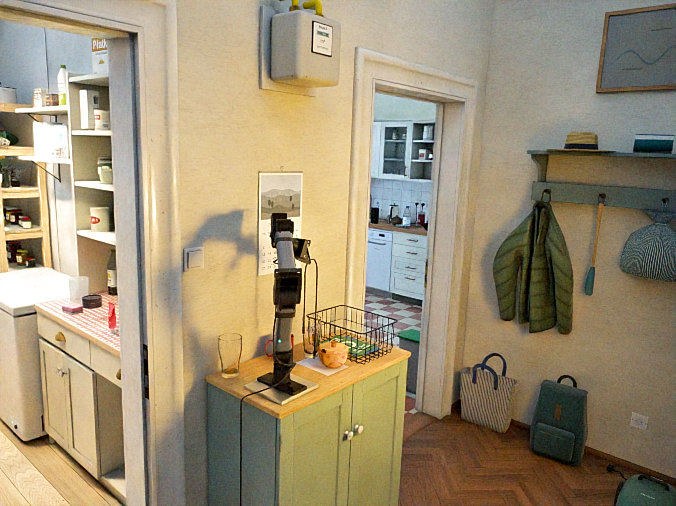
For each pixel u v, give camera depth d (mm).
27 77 3939
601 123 2949
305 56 1901
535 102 3173
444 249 3360
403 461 3036
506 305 3263
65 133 3286
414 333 3955
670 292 2823
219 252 1964
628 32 2798
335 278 2503
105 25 1502
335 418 1967
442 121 3253
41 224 3922
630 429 3034
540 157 3065
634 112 2836
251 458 1854
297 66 1890
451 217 3301
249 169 2012
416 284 6131
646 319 2914
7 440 3096
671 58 2687
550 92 3109
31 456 2948
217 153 1891
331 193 2390
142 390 1804
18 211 4061
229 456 1943
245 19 1896
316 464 1922
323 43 1954
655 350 2903
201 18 1762
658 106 2761
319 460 1932
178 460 1928
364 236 2592
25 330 2924
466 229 3452
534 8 3114
